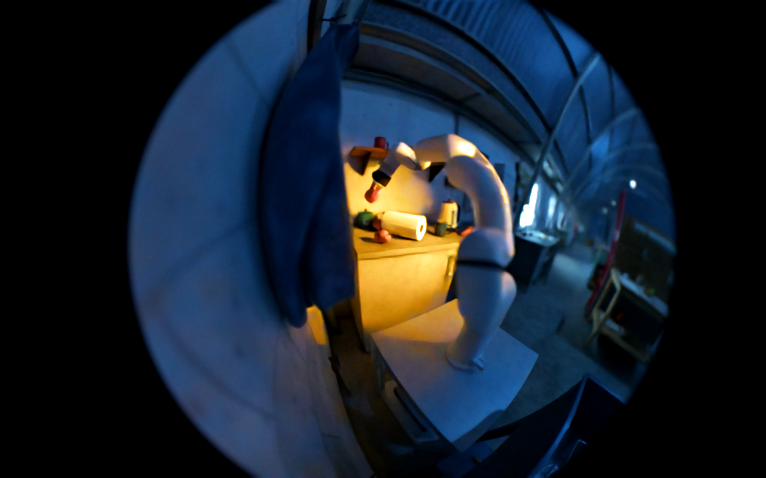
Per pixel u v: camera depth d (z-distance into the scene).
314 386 0.304
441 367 0.374
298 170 0.186
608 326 0.511
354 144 0.912
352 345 1.080
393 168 0.647
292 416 0.112
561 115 0.769
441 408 0.246
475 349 0.339
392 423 0.520
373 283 0.766
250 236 0.182
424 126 1.063
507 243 0.250
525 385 0.631
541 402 0.426
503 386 0.275
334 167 0.246
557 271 2.557
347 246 0.301
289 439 0.059
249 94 0.075
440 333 0.510
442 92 0.942
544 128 1.047
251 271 0.176
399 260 0.787
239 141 0.105
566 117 0.895
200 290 0.056
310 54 0.114
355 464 0.142
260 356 0.129
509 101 0.759
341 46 0.144
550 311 1.393
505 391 0.257
